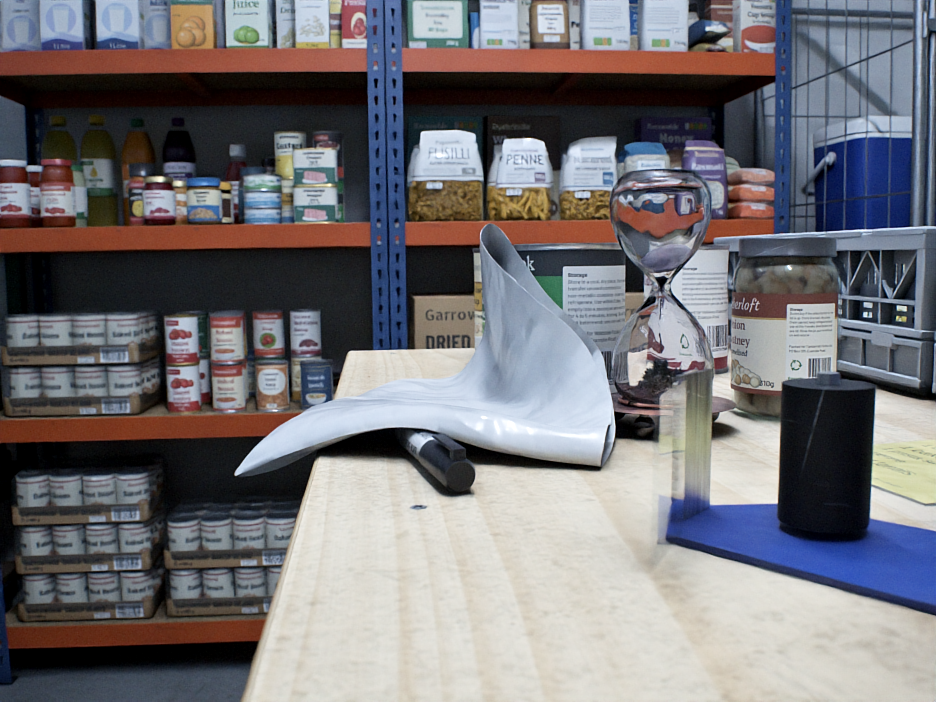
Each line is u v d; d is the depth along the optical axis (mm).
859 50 2560
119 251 2401
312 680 222
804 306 540
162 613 2124
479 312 920
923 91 1732
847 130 2161
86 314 2011
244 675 2108
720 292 774
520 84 2378
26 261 2411
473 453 479
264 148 2439
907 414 571
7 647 2040
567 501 383
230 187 2145
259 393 2066
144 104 2369
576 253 568
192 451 2503
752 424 548
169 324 2031
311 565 307
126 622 2070
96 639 2059
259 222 2104
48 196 1970
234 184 2241
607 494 393
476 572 298
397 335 2050
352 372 825
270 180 2023
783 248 542
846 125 2165
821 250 542
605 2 2040
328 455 479
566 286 571
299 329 2179
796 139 2569
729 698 209
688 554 312
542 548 322
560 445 440
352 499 391
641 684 218
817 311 541
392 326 2047
